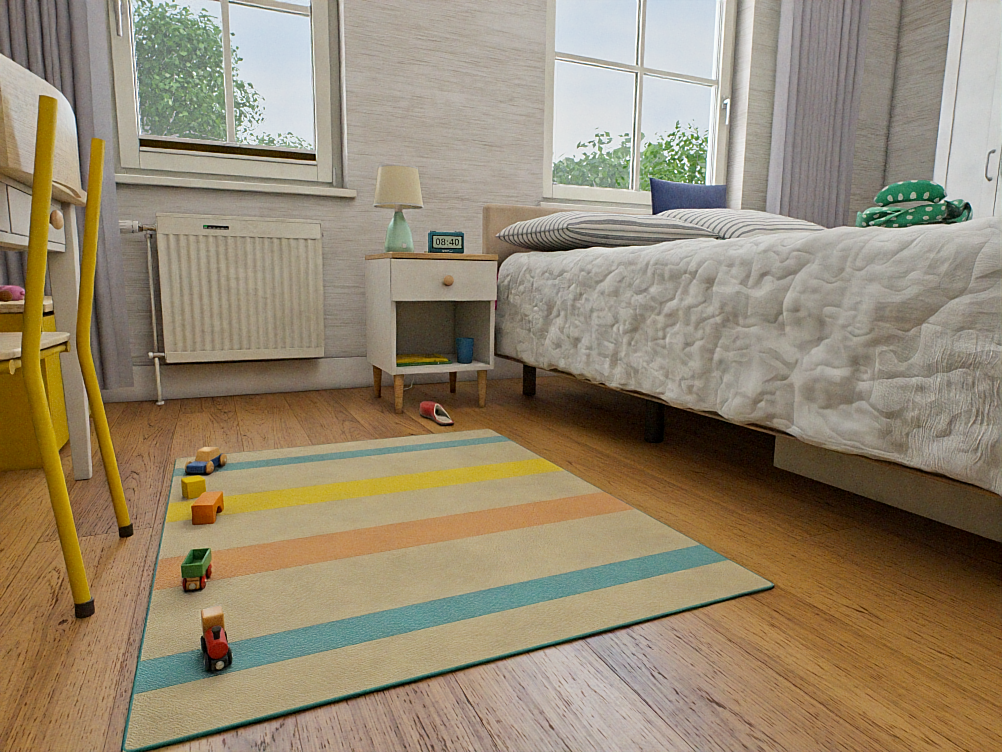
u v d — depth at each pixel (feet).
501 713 2.367
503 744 2.209
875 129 13.048
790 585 3.388
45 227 2.774
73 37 6.802
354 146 8.846
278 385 8.825
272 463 5.439
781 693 2.499
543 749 2.188
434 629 2.896
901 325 3.343
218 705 2.368
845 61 11.451
